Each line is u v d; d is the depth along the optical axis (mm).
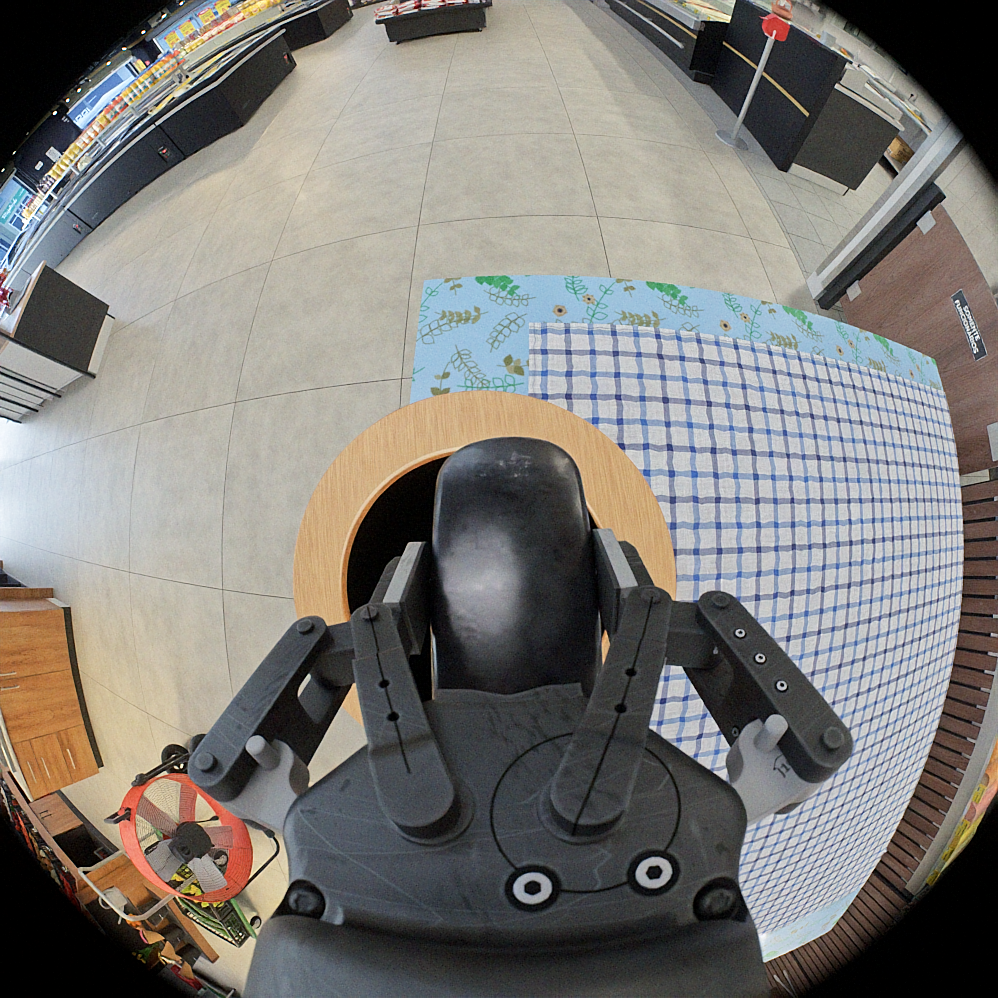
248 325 1550
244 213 1723
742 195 1438
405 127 1704
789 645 465
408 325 1453
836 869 335
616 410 538
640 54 1781
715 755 450
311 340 1491
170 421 1531
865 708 420
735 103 1487
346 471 240
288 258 1591
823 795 400
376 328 1465
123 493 1517
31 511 1681
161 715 1328
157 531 1455
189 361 1570
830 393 509
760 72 860
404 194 1581
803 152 1224
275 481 1416
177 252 1768
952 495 444
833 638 455
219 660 1340
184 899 798
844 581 466
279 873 1154
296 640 89
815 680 448
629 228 1443
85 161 1693
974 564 520
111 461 1563
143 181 2076
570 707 67
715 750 453
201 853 759
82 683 1408
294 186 1704
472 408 237
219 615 1366
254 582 1369
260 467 1432
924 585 434
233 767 52
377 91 1861
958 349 548
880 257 815
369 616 95
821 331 526
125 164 1683
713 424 523
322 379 1456
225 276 1636
